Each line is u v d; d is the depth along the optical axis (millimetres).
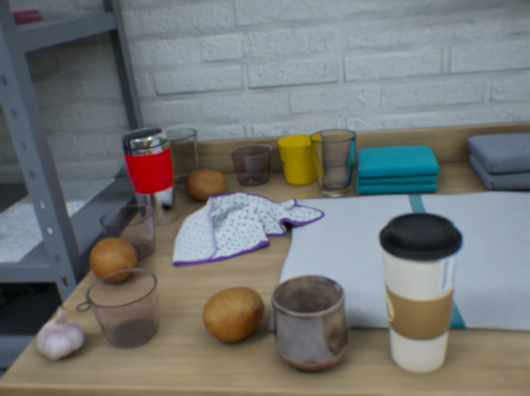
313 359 575
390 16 1085
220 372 615
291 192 1096
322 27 1109
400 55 1108
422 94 1137
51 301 1298
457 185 1042
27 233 1031
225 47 1152
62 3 1161
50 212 854
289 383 587
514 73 1098
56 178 860
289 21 1113
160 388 603
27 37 800
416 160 1041
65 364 657
